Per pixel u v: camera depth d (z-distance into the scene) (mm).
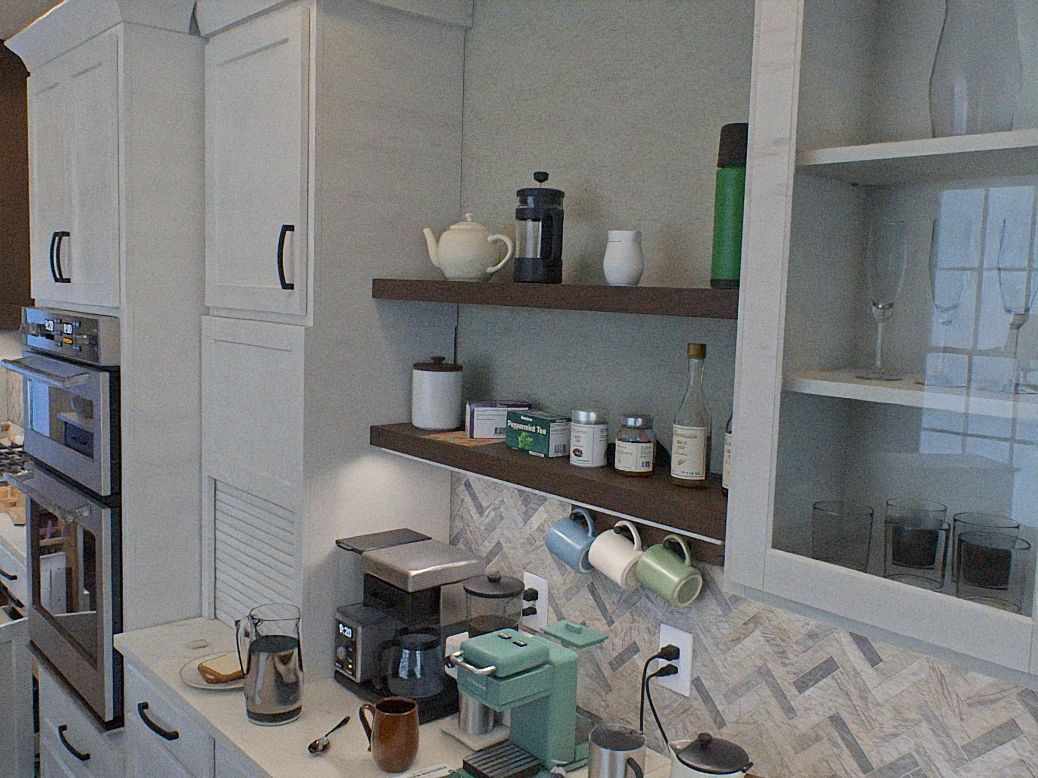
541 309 2128
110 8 2332
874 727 1550
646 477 1715
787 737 1677
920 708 1489
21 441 5002
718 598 1779
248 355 2327
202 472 2548
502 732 1930
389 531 2241
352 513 2218
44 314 2791
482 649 1720
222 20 2330
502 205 2214
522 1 2133
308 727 1972
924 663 1482
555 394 2105
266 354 2254
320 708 2061
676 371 1842
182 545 2546
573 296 1691
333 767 1814
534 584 2165
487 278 2090
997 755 1403
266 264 2234
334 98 2084
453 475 2389
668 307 1527
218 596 2559
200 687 2146
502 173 2210
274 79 2165
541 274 1903
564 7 2032
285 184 2147
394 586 1993
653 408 1890
